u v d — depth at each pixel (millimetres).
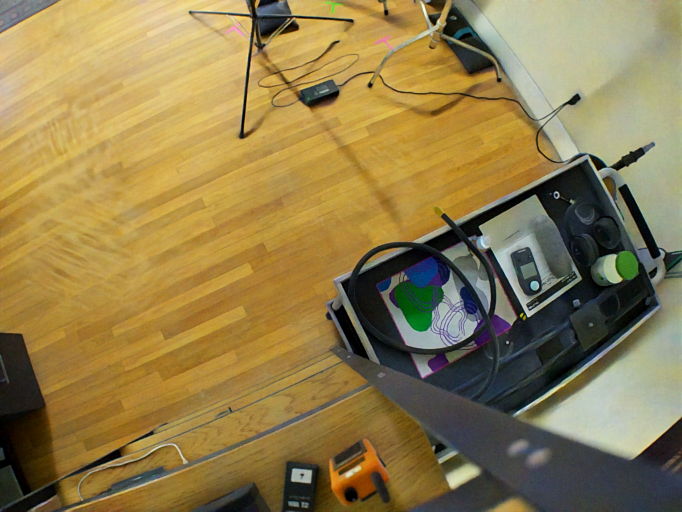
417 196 2013
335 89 2081
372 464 370
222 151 2041
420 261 1043
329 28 2215
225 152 2040
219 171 2018
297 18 2026
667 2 1092
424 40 2216
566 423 828
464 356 996
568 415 859
